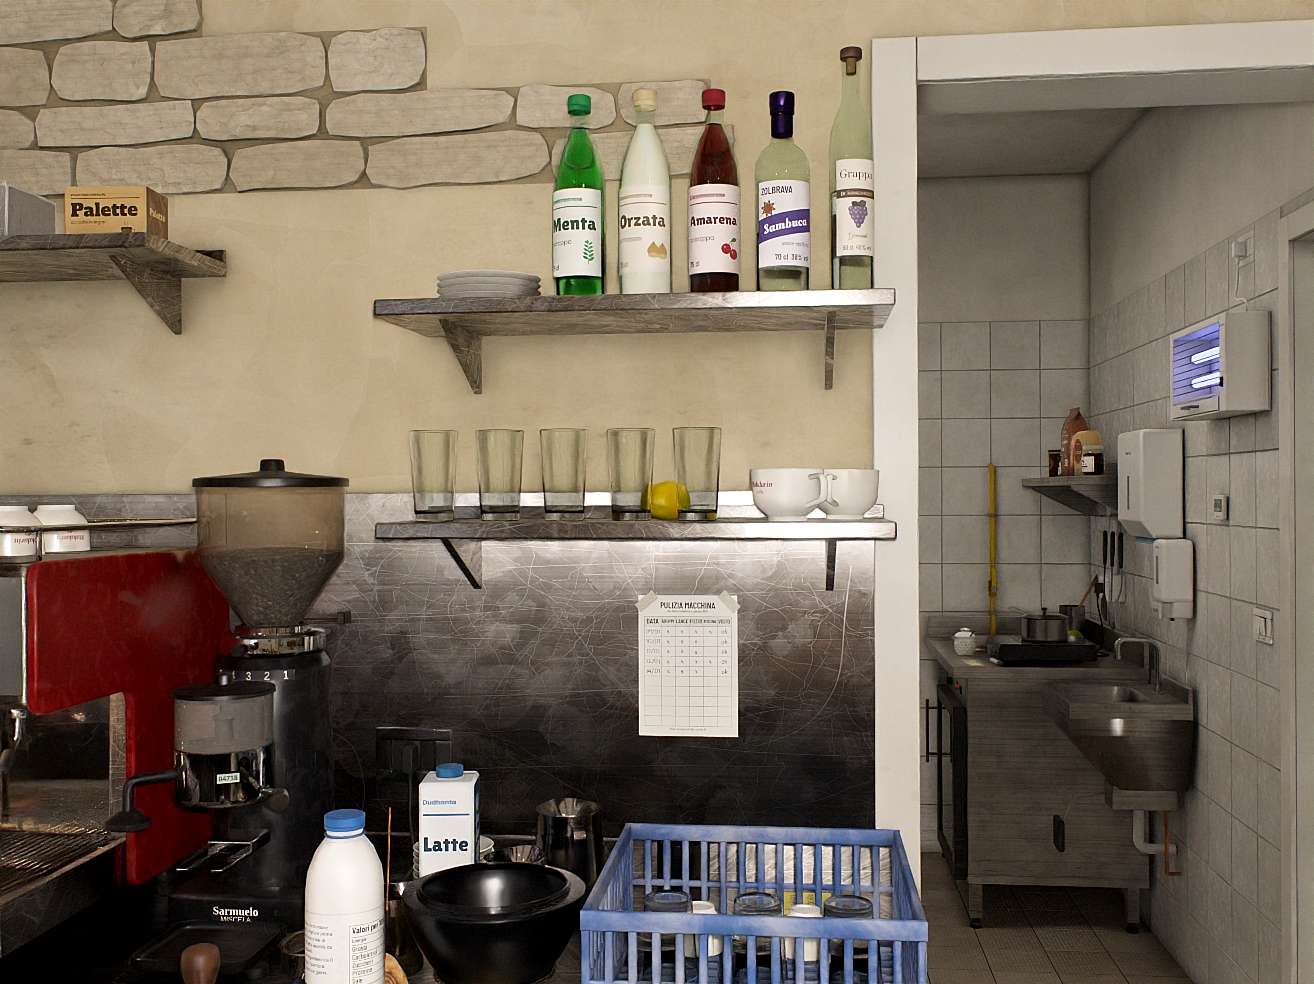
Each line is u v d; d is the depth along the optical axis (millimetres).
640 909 1753
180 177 1975
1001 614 5213
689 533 1647
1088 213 5180
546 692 1910
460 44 1935
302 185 1953
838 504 1747
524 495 1913
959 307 5237
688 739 1886
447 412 1937
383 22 1948
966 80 1850
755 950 1275
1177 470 3895
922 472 5247
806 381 1878
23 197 1853
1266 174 3228
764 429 1884
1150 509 3904
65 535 1725
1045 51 1828
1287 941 3077
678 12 1899
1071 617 4995
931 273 5249
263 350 1969
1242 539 3398
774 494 1651
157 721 1684
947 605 5236
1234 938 3476
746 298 1639
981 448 5221
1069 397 5183
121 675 1595
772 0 1883
